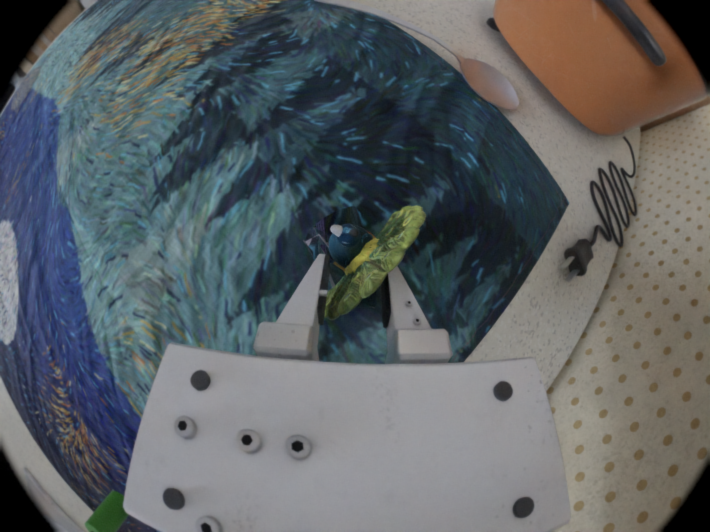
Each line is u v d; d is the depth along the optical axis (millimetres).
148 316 135
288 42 151
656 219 180
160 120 136
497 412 59
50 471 92
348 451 52
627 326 162
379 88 160
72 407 115
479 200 168
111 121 128
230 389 61
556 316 179
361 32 159
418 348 82
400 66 163
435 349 81
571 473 116
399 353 80
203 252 142
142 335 134
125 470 122
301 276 150
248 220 146
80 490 102
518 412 58
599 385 154
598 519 65
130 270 133
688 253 116
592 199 192
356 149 156
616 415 118
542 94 187
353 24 159
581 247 168
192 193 141
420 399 63
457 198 165
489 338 168
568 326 182
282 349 79
